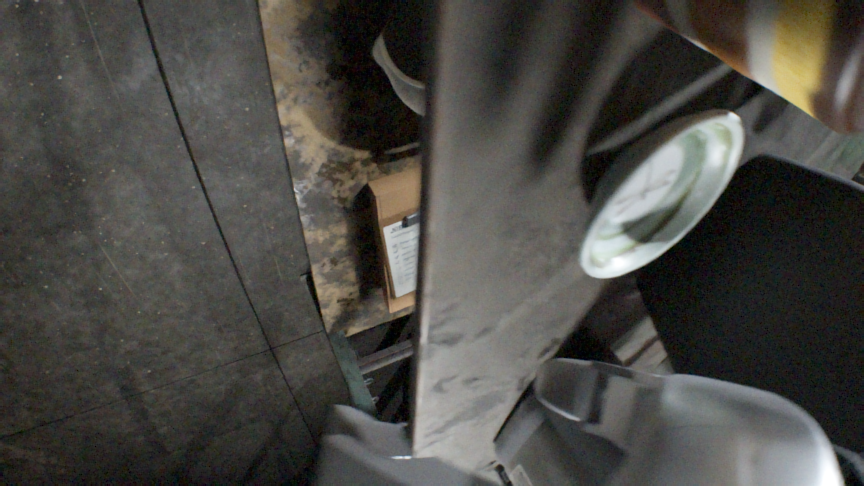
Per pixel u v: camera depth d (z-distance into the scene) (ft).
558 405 0.559
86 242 3.248
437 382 0.905
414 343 0.786
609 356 1.263
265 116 3.296
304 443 7.835
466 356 0.877
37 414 4.225
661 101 0.580
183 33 2.609
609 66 0.487
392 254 3.591
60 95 2.458
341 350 4.182
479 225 0.588
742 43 0.311
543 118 0.500
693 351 0.838
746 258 0.818
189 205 3.506
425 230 0.557
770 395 0.284
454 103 0.428
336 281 3.790
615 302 1.077
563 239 0.722
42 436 4.502
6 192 2.647
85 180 2.920
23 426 4.236
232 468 7.300
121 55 2.504
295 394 6.427
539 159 0.549
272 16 2.107
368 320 4.437
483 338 0.853
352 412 0.401
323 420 7.485
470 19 0.371
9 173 2.580
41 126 2.513
